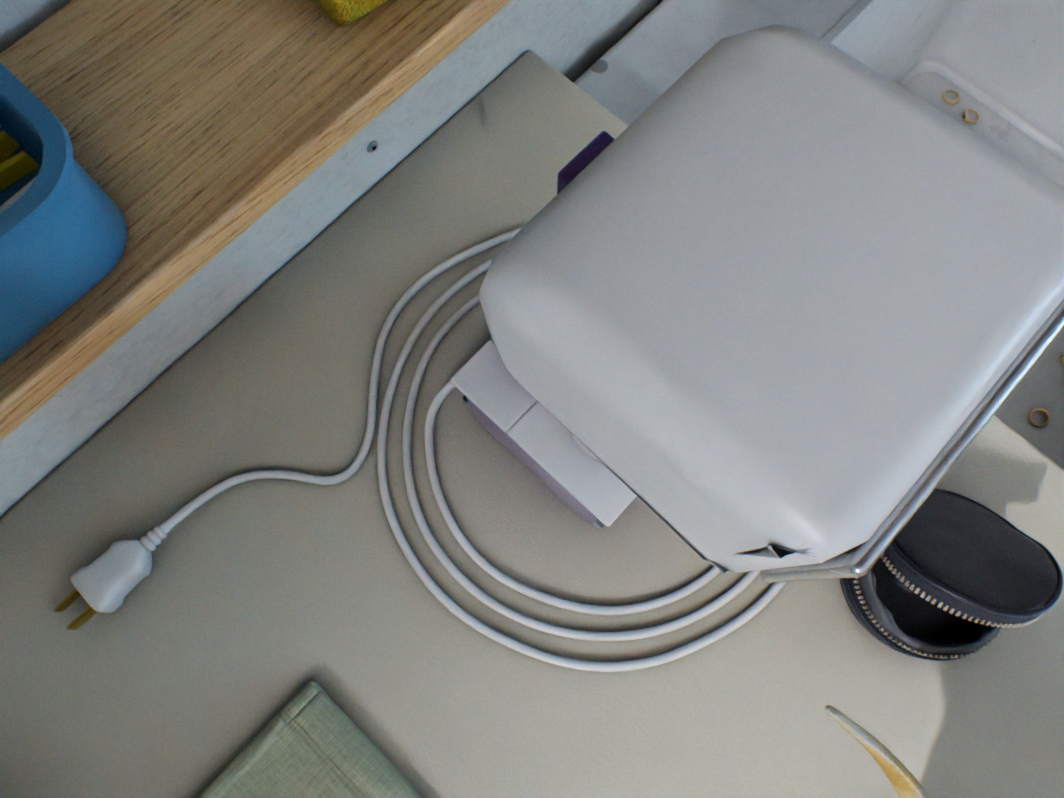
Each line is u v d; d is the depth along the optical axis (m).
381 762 0.356
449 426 0.408
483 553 0.390
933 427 0.133
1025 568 0.338
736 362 0.138
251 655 0.376
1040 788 0.359
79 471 0.402
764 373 0.137
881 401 0.134
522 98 0.466
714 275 0.144
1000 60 0.841
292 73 0.376
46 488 0.399
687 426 0.138
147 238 0.351
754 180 0.151
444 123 0.463
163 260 0.348
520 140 0.457
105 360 0.375
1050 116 0.846
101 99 0.372
